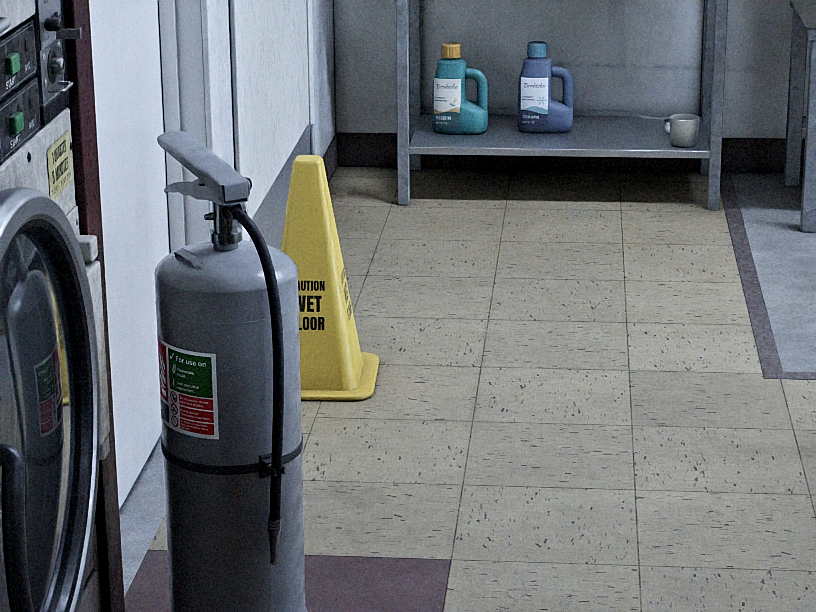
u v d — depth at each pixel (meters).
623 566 3.199
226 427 2.725
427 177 5.554
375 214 5.195
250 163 4.145
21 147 2.427
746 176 5.539
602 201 5.301
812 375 4.023
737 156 5.564
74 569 2.558
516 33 5.512
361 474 3.562
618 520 3.367
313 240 3.887
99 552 2.853
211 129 3.693
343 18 5.542
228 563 2.792
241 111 3.999
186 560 2.819
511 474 3.558
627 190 5.406
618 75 5.525
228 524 2.773
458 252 4.864
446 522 3.364
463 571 3.186
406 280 4.652
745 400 3.897
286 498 2.803
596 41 5.500
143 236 3.543
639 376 4.030
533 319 4.376
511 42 5.521
